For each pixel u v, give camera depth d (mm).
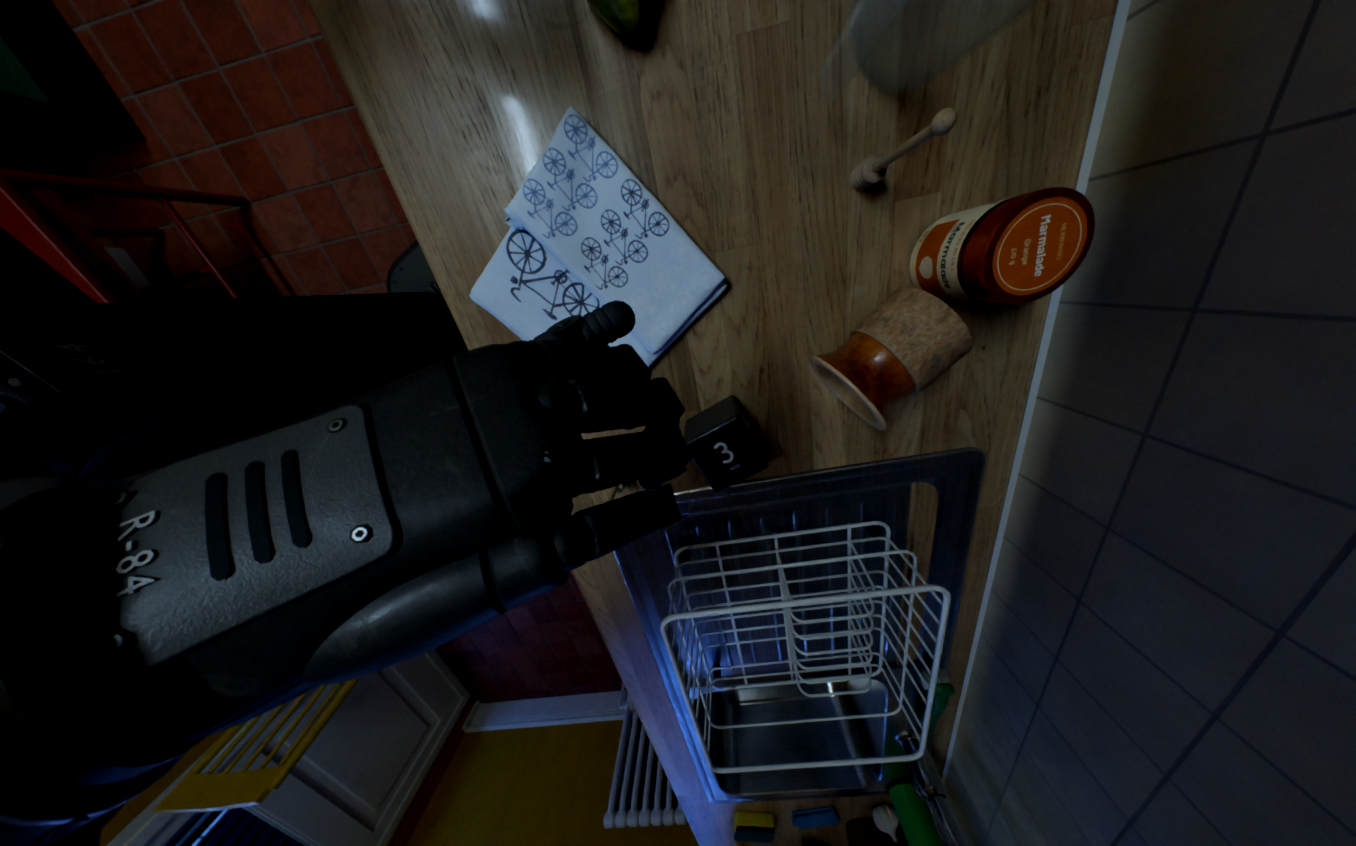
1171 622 271
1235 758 246
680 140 277
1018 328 333
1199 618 254
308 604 58
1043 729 420
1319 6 169
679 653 393
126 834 997
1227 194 207
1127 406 277
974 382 356
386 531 60
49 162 1052
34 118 872
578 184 279
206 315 499
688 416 379
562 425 76
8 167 986
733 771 465
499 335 346
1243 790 245
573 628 1925
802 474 404
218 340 496
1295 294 189
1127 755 323
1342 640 193
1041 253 224
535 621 1911
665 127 274
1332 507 189
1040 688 414
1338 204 172
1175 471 253
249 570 54
